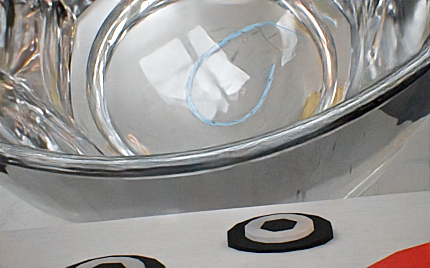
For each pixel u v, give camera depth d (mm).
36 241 77
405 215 73
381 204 78
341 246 67
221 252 67
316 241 67
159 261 67
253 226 69
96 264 64
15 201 451
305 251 66
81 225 81
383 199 80
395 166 480
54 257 71
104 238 75
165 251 69
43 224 452
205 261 66
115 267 63
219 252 67
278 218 70
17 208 451
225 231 73
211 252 68
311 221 69
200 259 66
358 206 78
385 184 478
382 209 76
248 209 81
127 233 76
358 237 68
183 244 70
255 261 65
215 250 68
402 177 480
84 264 64
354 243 67
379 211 76
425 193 81
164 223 78
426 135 484
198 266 65
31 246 75
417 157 482
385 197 81
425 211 74
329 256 65
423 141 483
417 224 70
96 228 79
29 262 70
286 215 71
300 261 64
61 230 80
